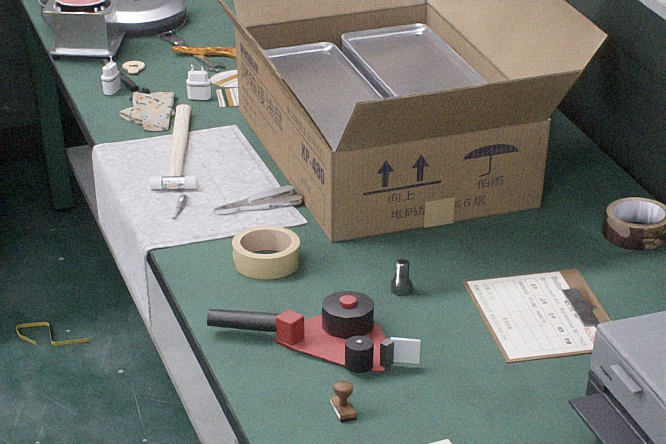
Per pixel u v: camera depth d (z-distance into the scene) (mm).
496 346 2208
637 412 1927
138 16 3073
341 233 2434
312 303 2299
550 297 2307
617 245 2434
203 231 2462
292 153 2536
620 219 2418
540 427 2054
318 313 2277
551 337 2221
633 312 2281
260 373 2153
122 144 2706
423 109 2249
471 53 2650
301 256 2408
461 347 2206
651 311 2284
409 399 2104
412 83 2621
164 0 3125
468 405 2093
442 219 2481
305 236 2458
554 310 2278
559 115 2811
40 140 4197
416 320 2262
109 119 2793
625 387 1943
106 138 2732
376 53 2723
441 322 2258
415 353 2145
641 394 1904
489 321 2254
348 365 2137
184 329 2278
